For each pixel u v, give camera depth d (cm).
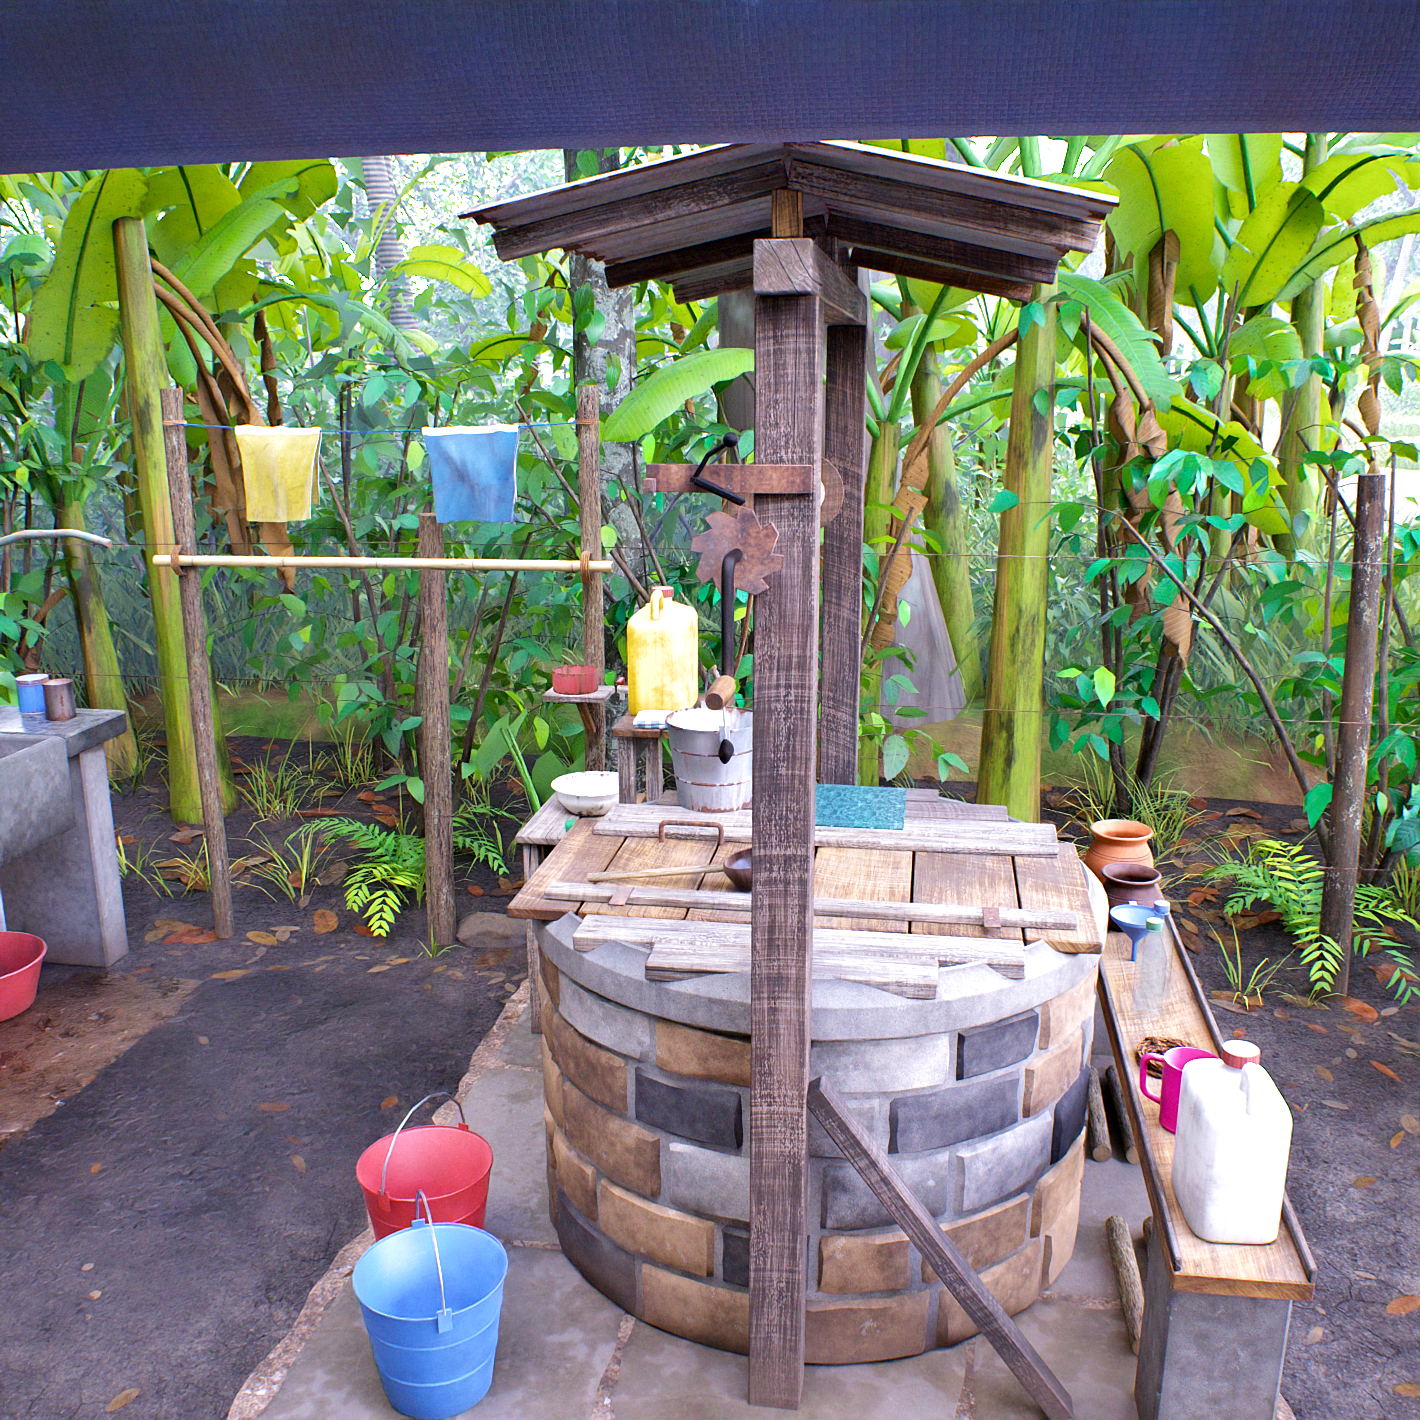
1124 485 450.5
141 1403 234.5
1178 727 554.3
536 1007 367.5
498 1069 350.7
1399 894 444.1
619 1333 253.3
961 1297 224.9
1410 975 398.8
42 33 46.5
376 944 428.2
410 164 3474.6
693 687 361.4
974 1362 245.0
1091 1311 258.0
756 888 210.6
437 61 45.4
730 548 194.8
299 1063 354.1
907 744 449.5
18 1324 253.9
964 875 272.5
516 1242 280.4
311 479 386.6
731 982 229.2
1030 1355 227.2
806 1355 243.2
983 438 1370.3
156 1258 274.3
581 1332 253.1
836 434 316.9
